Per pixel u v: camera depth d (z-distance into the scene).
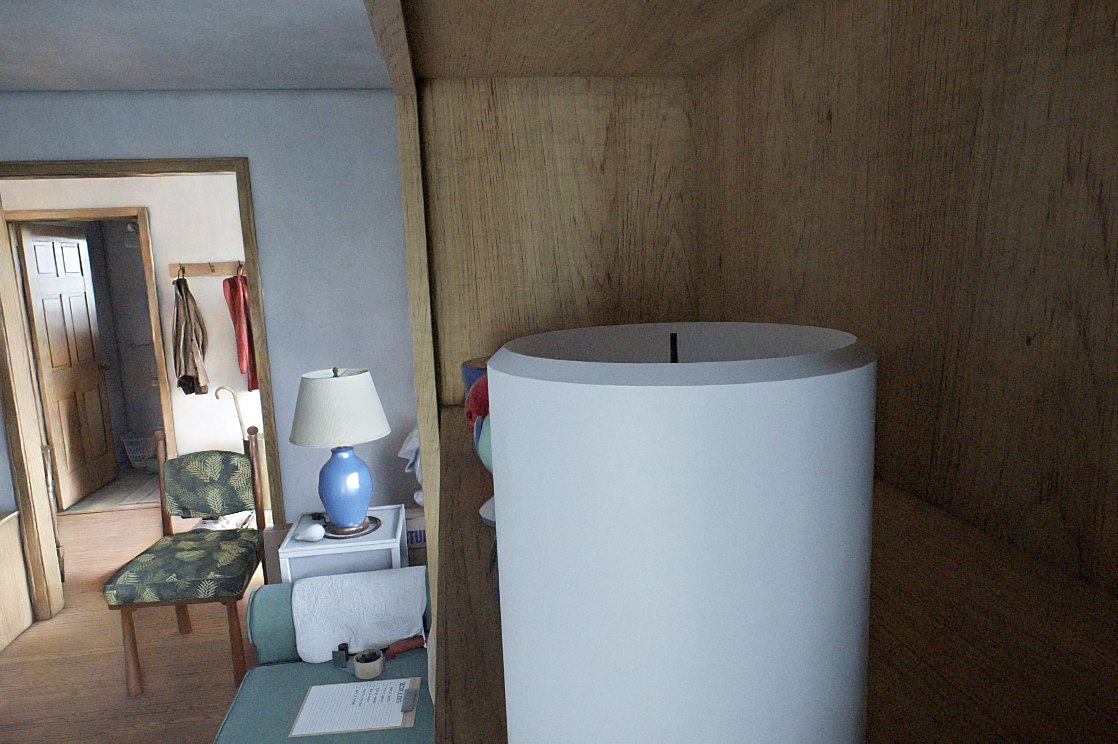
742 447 0.110
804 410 0.112
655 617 0.115
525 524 0.128
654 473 0.111
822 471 0.115
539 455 0.122
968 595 0.280
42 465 3.499
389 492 3.658
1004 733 0.201
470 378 0.591
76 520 4.903
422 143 0.657
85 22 2.330
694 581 0.113
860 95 0.422
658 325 0.177
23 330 4.820
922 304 0.379
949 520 0.357
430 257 0.673
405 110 0.633
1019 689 0.220
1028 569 0.300
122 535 4.584
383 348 3.547
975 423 0.346
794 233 0.512
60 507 5.092
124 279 6.309
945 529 0.346
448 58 0.591
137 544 4.420
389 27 0.449
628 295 0.706
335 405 2.447
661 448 0.111
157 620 3.437
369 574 2.331
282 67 2.941
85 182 4.696
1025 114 0.305
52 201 4.684
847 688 0.126
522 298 0.691
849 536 0.122
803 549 0.115
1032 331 0.309
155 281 4.839
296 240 3.412
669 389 0.109
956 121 0.346
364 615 2.237
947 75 0.350
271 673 2.157
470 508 0.402
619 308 0.707
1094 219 0.276
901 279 0.395
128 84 3.105
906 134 0.383
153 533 4.597
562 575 0.122
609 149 0.683
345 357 3.526
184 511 3.142
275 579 2.849
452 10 0.479
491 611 0.283
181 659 3.081
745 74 0.576
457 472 0.472
